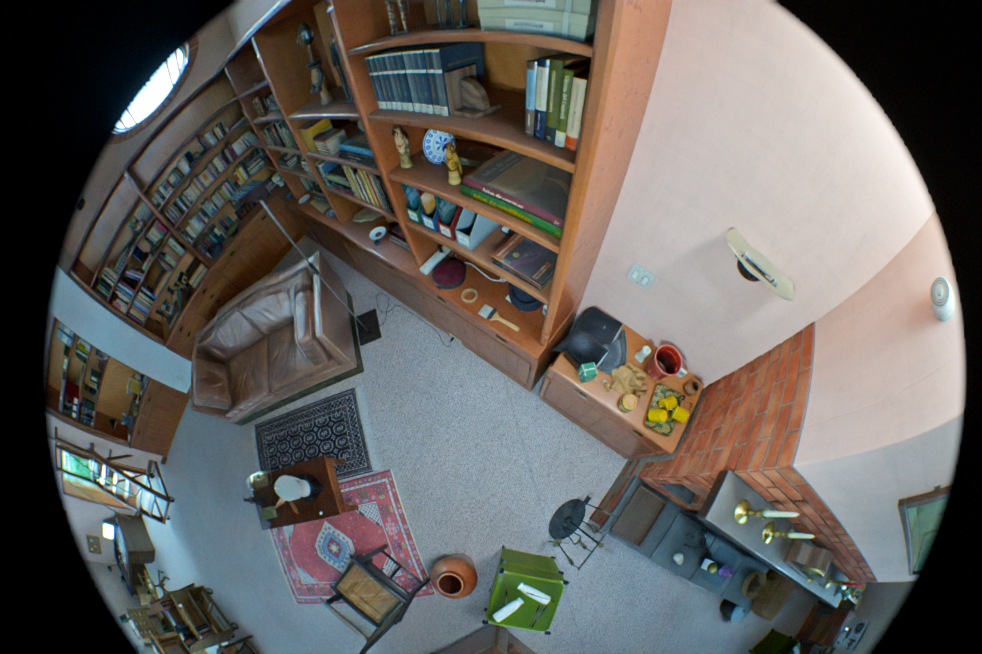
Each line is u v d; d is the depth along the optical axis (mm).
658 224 975
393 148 1009
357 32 409
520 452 2210
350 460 2188
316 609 1749
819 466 454
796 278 662
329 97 877
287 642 1556
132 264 1057
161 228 1185
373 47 434
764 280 702
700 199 755
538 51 566
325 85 797
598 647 1673
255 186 924
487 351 2168
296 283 1868
